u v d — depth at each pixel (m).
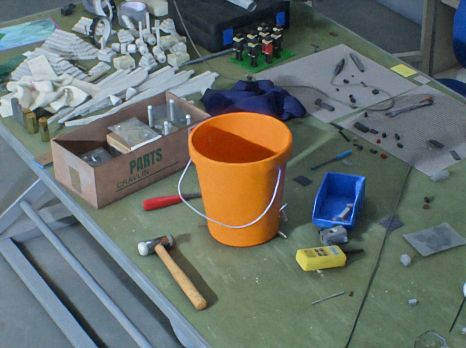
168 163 3.234
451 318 2.710
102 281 4.153
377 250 2.941
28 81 3.666
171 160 3.238
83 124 3.515
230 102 3.492
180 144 3.236
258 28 3.858
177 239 3.001
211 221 2.959
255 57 3.777
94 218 3.091
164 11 4.136
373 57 3.844
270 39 3.774
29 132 3.473
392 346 2.632
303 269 2.881
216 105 3.535
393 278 2.842
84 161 3.081
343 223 2.986
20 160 4.863
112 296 4.079
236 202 2.864
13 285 4.146
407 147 3.352
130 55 3.898
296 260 2.913
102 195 3.111
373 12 6.013
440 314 2.723
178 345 3.852
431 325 2.690
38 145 3.417
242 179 2.816
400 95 3.614
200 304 2.744
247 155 3.045
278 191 2.904
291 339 2.660
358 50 3.890
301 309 2.750
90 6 4.172
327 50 3.889
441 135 3.407
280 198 2.936
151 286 2.838
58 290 4.115
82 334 3.845
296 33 4.011
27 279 4.104
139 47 3.909
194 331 2.692
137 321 3.961
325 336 2.666
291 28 4.045
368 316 2.723
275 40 3.815
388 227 3.011
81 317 3.986
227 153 3.037
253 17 3.918
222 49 3.899
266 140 3.003
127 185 3.160
